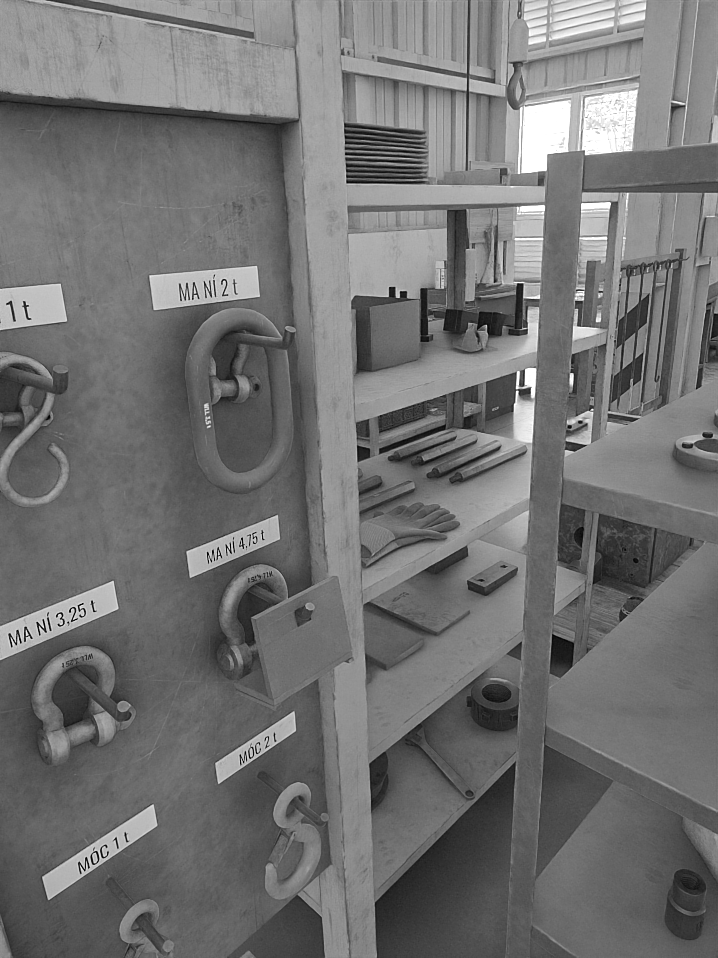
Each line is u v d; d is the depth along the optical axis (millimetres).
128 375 620
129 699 695
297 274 720
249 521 758
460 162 5500
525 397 6067
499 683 2031
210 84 586
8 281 532
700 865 1100
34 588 599
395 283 5015
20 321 543
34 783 639
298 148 671
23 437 529
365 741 958
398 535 1400
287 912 1610
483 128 5615
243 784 841
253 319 646
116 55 526
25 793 634
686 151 603
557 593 1906
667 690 950
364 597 1250
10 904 647
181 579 709
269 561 793
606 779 1952
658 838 1150
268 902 925
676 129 4301
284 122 668
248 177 665
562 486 780
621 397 4760
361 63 4293
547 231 708
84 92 515
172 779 758
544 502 799
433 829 1645
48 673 597
